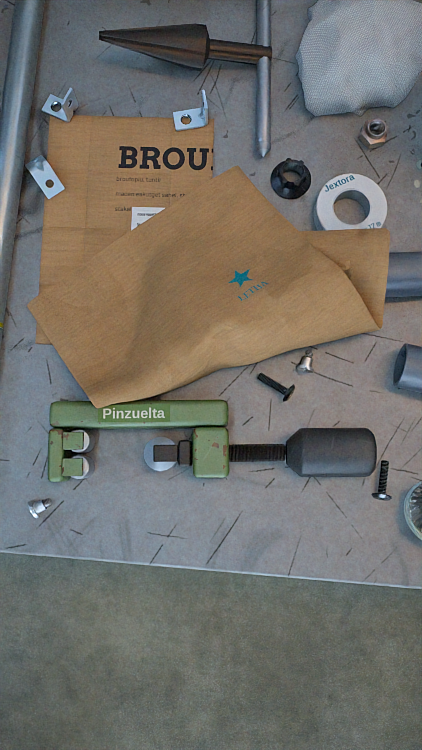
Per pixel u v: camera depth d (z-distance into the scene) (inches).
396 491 19.03
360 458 17.82
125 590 52.29
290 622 51.95
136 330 18.99
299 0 20.97
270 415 19.31
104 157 20.15
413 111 20.49
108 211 19.93
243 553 18.82
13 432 19.27
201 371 18.39
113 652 51.70
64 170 20.10
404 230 20.01
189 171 20.08
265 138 19.76
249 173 20.25
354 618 51.98
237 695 51.28
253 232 19.28
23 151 19.83
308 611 52.06
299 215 20.07
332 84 19.22
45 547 18.85
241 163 20.29
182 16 20.91
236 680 51.42
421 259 18.66
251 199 19.70
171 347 18.00
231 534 18.89
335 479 19.07
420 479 19.07
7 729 51.01
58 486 19.07
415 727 50.95
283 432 19.25
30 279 19.85
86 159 20.14
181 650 51.71
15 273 19.87
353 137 20.39
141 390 18.01
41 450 19.20
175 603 52.16
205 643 51.77
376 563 18.77
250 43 20.79
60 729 51.00
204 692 51.31
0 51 20.78
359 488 19.04
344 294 17.75
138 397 18.14
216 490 19.04
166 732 50.95
